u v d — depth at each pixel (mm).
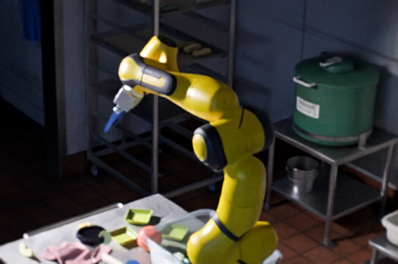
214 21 5122
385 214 5296
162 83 2579
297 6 5523
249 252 2579
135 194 5453
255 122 2456
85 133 5574
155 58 2780
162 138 5808
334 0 5271
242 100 6148
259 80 5964
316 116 4863
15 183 5534
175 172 5715
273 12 5703
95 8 5312
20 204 5308
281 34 5695
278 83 5826
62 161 5528
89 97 5416
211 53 5113
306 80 4827
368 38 5136
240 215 2472
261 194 2454
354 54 5251
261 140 2457
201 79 2530
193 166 5793
